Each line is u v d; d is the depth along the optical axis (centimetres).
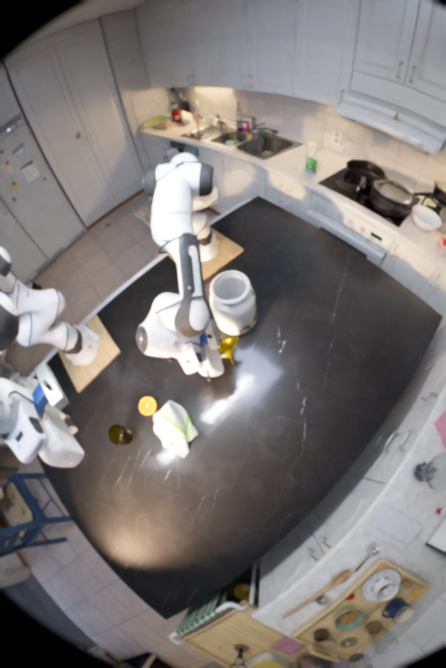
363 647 31.8
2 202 143.1
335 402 90.8
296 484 77.4
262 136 179.2
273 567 79.6
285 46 87.9
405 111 83.6
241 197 198.8
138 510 71.4
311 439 84.8
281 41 85.4
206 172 60.5
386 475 79.0
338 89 97.5
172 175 58.4
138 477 77.7
